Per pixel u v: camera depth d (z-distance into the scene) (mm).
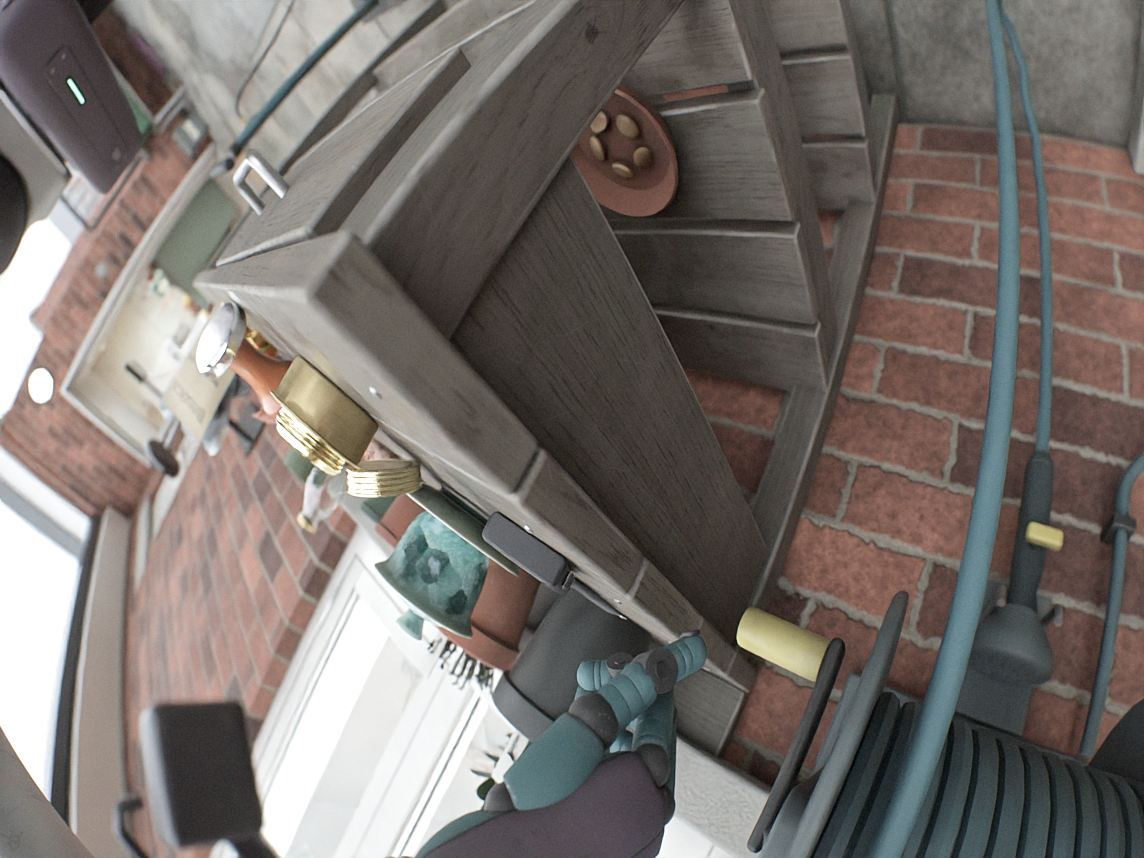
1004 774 158
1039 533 308
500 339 196
